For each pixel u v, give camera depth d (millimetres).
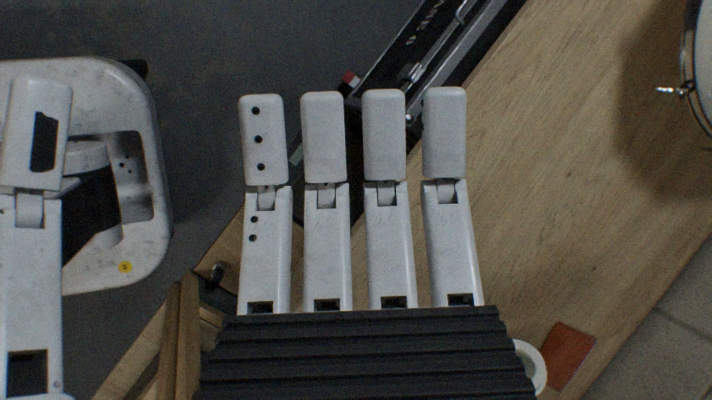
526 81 777
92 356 1530
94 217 876
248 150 161
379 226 159
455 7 1172
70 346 1501
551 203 858
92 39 1301
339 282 151
